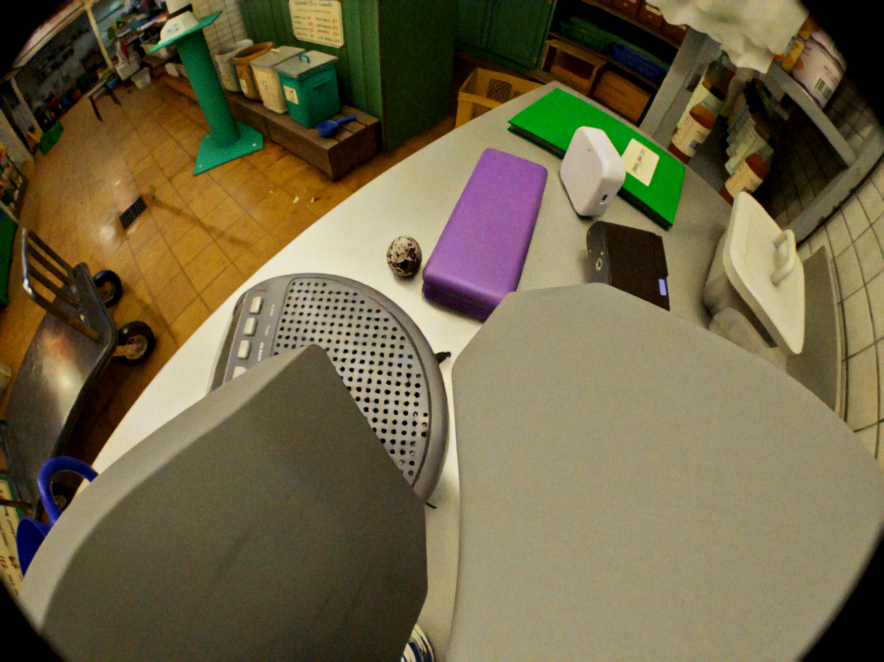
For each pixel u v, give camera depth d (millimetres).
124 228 1312
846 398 130
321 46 1107
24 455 542
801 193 332
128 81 2274
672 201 289
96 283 977
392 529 66
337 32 986
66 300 670
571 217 283
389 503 69
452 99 1740
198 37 851
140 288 1175
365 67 1091
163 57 1344
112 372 1018
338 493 52
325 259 253
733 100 657
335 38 1023
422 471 147
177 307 1149
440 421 157
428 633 154
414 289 246
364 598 51
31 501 474
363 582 51
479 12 1668
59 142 2032
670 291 260
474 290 210
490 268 215
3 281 1041
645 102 1525
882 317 92
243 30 1247
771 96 323
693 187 330
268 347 166
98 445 889
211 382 211
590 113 343
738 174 386
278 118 1304
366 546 54
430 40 1091
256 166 1462
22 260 436
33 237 569
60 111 2524
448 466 201
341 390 65
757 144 351
